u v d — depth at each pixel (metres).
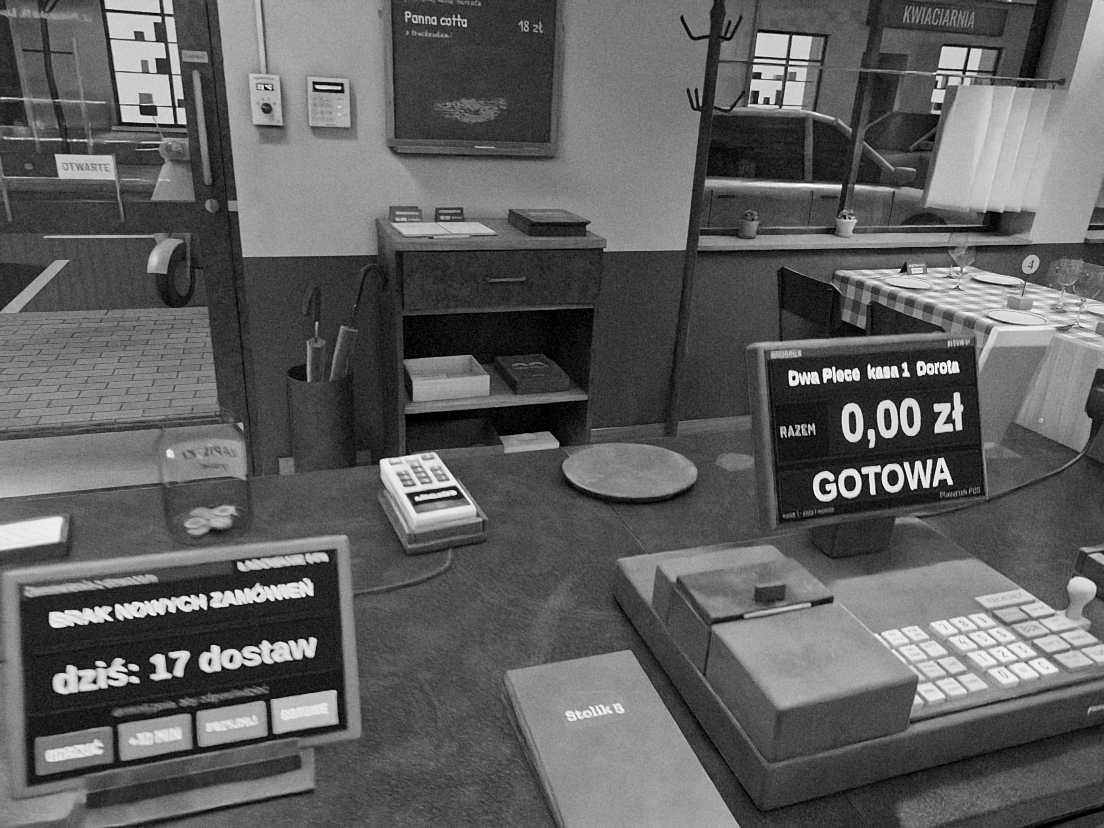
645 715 0.699
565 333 3.089
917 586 0.851
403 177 2.843
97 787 0.603
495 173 2.941
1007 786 0.674
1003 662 0.734
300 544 0.658
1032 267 2.986
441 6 2.676
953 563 0.897
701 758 0.685
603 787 0.625
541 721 0.686
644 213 3.185
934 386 0.873
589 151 3.024
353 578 0.905
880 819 0.636
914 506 0.864
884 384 0.853
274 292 2.844
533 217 2.725
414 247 2.496
